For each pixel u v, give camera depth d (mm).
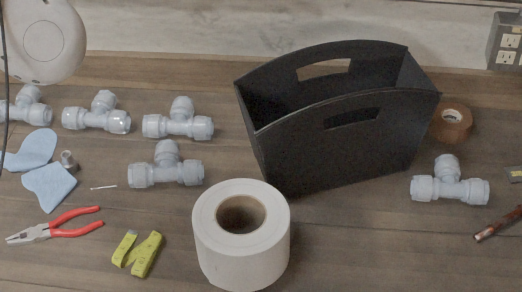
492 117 1275
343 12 1195
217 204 1001
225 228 1054
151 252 1049
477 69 1245
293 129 1006
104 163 1218
